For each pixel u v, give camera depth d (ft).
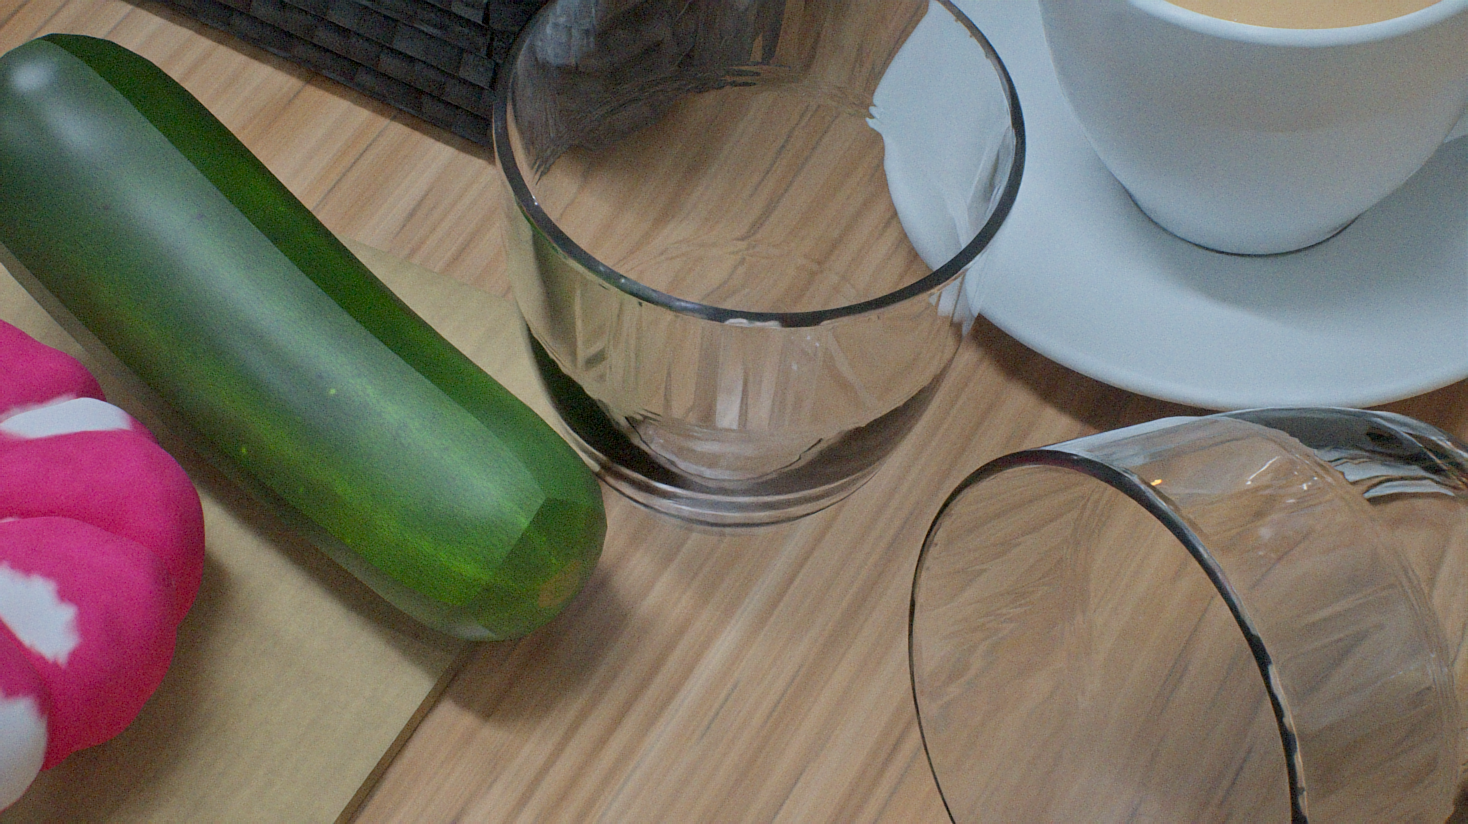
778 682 1.658
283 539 1.714
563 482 1.568
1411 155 1.720
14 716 1.471
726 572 1.710
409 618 1.675
